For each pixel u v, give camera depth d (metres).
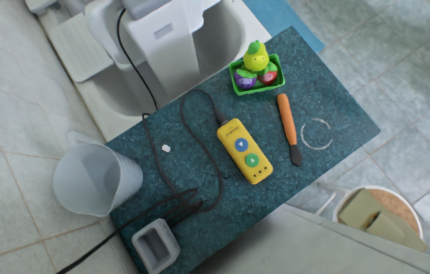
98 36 0.601
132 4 0.519
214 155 0.517
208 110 0.540
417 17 1.480
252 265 0.403
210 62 1.221
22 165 0.367
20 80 0.511
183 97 0.541
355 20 1.486
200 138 0.526
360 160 1.294
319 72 0.554
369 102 1.365
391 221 0.783
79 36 0.827
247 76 0.489
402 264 0.203
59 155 0.477
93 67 0.800
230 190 0.500
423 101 1.359
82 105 0.771
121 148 0.525
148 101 1.185
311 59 0.562
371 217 0.786
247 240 0.554
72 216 0.403
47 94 0.589
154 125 0.535
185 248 0.477
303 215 0.473
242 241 0.573
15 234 0.288
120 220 0.491
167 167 0.513
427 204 1.236
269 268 0.353
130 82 1.198
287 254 0.358
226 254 0.558
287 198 0.493
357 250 0.260
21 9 0.783
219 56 1.130
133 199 0.500
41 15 0.865
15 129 0.402
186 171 0.511
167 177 0.509
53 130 0.514
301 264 0.307
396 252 0.223
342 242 0.293
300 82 0.550
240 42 0.854
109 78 0.984
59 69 0.774
